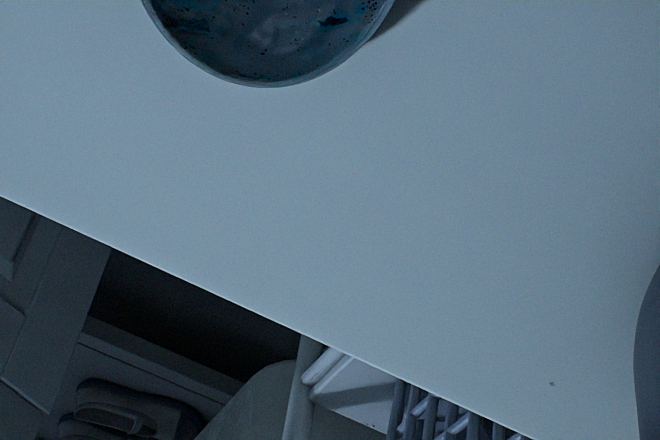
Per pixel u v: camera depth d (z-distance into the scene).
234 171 0.138
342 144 0.133
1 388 0.779
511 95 0.125
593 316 0.150
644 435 0.129
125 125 0.135
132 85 0.130
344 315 0.156
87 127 0.136
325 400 0.601
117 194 0.144
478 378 0.163
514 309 0.151
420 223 0.141
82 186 0.144
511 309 0.151
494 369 0.161
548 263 0.143
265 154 0.136
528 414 0.168
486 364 0.160
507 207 0.137
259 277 0.152
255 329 1.530
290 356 1.564
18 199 0.147
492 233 0.141
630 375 0.158
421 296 0.151
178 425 1.466
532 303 0.149
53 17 0.125
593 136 0.127
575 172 0.132
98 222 0.148
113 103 0.133
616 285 0.145
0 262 0.821
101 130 0.136
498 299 0.150
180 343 1.575
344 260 0.148
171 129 0.135
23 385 0.795
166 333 1.562
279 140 0.134
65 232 0.888
